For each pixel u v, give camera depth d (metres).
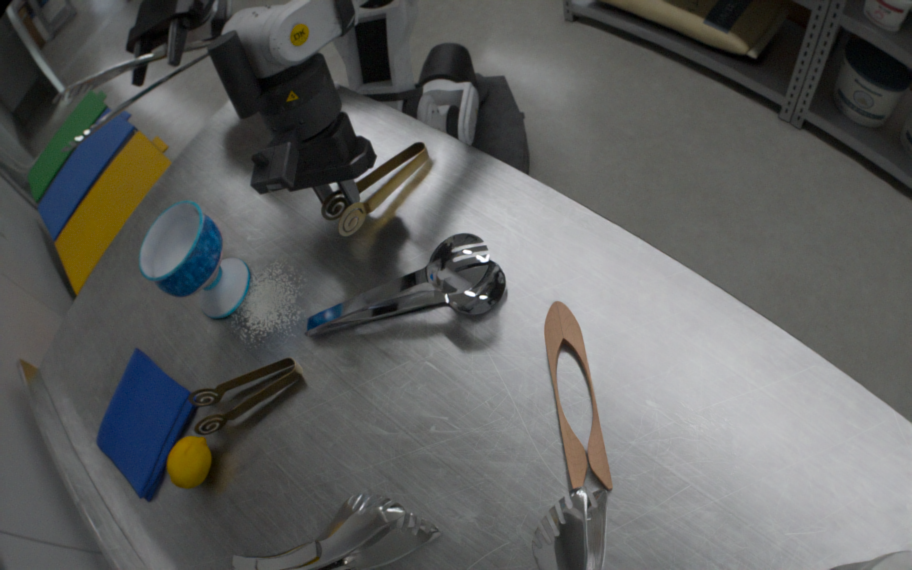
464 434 0.599
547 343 0.605
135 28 0.433
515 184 0.684
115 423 0.612
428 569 0.561
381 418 0.609
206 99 1.993
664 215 1.642
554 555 0.493
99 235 1.093
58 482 0.588
